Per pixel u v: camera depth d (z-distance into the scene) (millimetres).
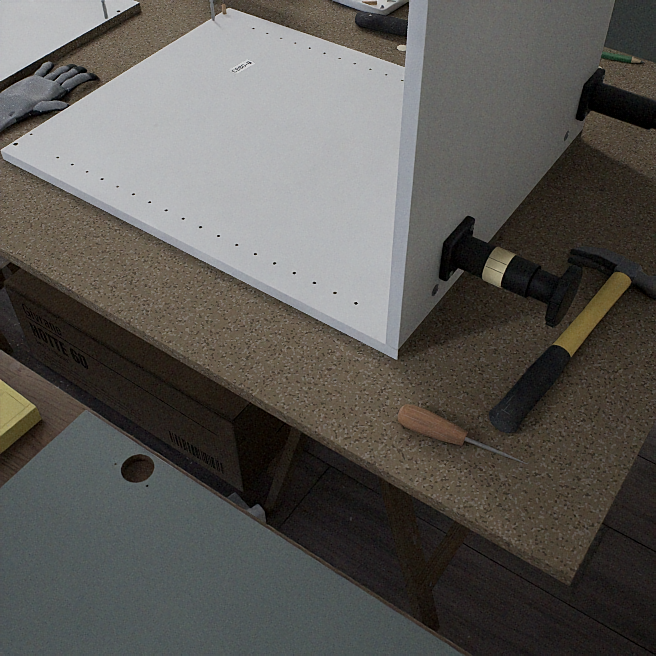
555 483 872
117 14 1548
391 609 741
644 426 920
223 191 1181
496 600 1569
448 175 865
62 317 1725
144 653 715
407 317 952
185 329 1025
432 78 726
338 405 944
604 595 1572
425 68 705
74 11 1560
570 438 911
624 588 1581
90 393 1906
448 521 1684
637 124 1167
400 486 885
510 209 1125
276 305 1052
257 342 1010
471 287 1071
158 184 1193
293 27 1542
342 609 741
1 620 735
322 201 1164
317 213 1146
